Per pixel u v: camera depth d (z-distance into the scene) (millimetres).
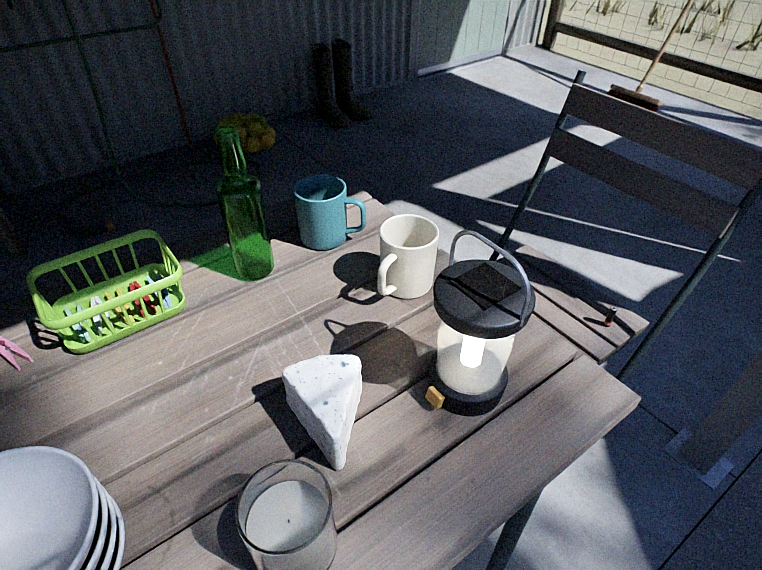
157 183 2353
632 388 1497
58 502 420
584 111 1039
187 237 831
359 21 2863
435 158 2542
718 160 873
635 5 4866
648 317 1715
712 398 1471
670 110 2989
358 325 685
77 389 605
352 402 532
